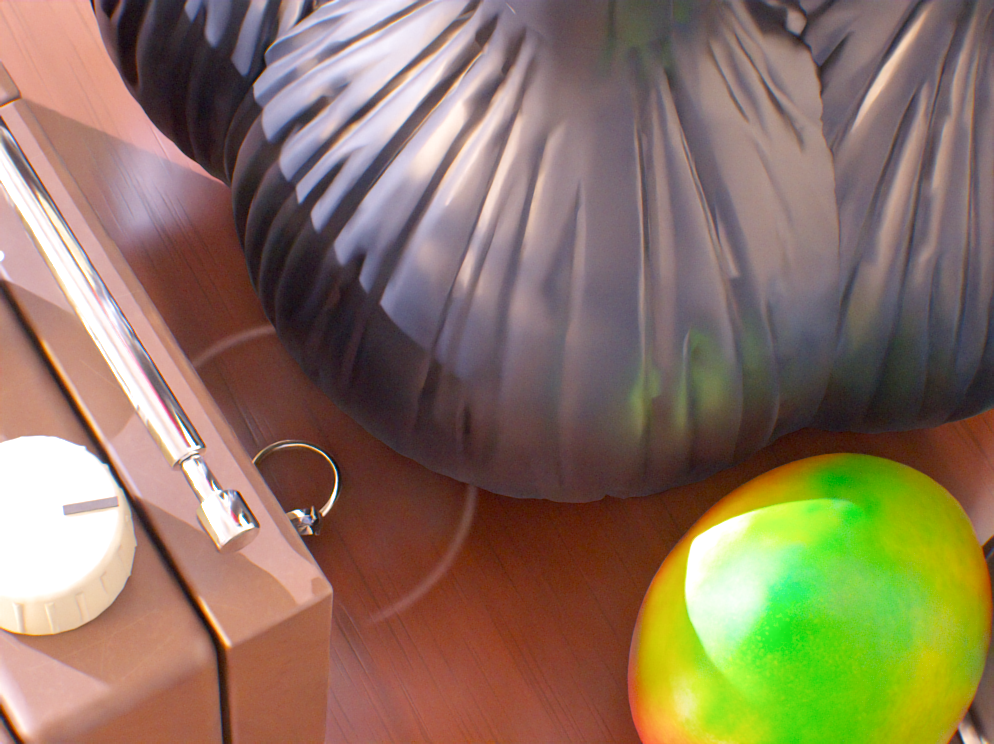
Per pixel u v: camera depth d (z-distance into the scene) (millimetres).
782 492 485
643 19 430
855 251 476
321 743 497
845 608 465
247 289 578
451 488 562
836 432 574
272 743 478
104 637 419
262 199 491
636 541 560
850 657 466
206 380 568
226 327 574
